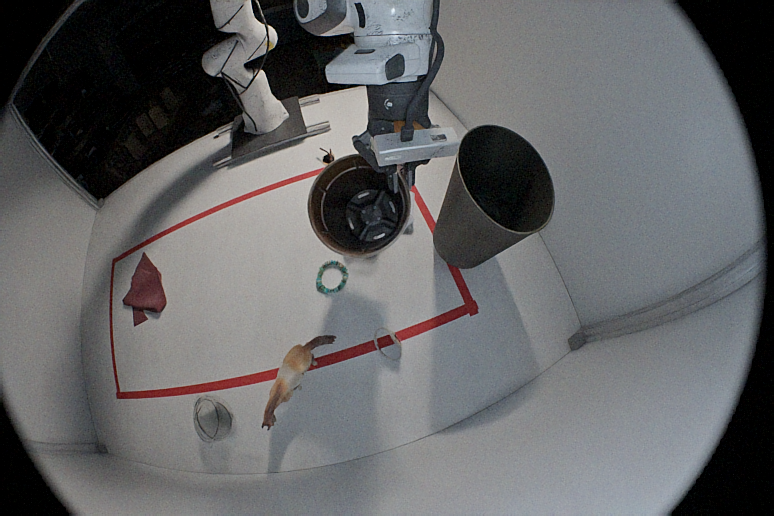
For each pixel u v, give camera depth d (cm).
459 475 25.3
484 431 36.7
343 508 23.9
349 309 58.5
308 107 90.4
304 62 266.9
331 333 56.2
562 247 57.8
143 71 273.8
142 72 272.7
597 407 21.3
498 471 21.9
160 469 34.2
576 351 48.5
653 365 17.3
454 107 85.6
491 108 66.4
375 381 51.8
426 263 63.0
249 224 68.1
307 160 77.5
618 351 31.2
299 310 58.4
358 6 15.5
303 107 90.6
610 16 12.9
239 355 53.5
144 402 44.8
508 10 36.6
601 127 32.6
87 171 107.2
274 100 73.7
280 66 266.7
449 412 48.2
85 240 65.0
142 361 50.2
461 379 51.3
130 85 292.8
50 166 34.7
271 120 77.0
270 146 80.2
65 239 49.9
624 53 16.4
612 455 10.5
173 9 198.4
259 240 66.0
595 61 24.7
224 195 72.9
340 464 42.6
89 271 61.7
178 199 73.4
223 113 213.2
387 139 23.3
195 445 42.0
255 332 56.0
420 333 56.0
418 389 50.8
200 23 273.6
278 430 46.4
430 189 72.2
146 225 69.6
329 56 182.6
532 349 53.0
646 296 30.5
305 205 70.3
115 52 188.6
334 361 53.6
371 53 17.6
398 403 49.6
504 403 45.3
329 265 62.9
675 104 11.1
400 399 50.0
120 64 226.0
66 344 38.8
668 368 13.2
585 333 49.3
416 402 49.6
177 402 46.7
